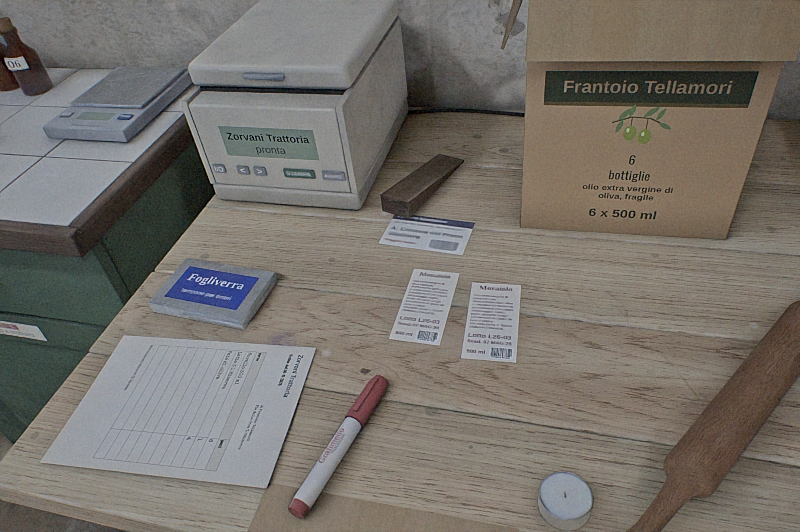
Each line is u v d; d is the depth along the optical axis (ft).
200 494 1.625
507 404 1.736
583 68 1.855
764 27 1.620
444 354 1.895
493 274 2.139
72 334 2.901
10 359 3.255
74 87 3.320
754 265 2.046
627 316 1.935
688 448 1.454
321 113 2.201
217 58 2.338
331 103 2.212
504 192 2.493
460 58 2.914
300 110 2.215
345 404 1.794
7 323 2.986
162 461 1.702
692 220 2.126
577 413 1.692
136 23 3.237
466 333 1.948
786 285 1.966
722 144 1.918
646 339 1.860
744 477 1.512
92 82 3.347
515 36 2.779
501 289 2.079
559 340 1.890
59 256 2.510
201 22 3.134
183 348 2.016
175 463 1.693
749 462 1.540
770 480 1.500
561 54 1.763
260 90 2.331
